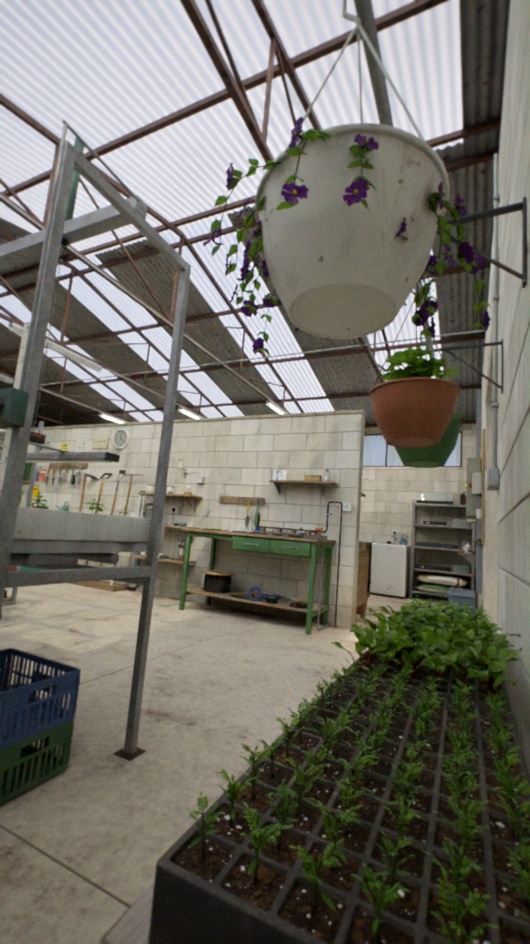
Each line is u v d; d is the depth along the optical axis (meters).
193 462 5.315
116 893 0.992
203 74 2.740
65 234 1.746
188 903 0.301
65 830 1.178
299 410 8.067
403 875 0.325
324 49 2.519
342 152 0.487
